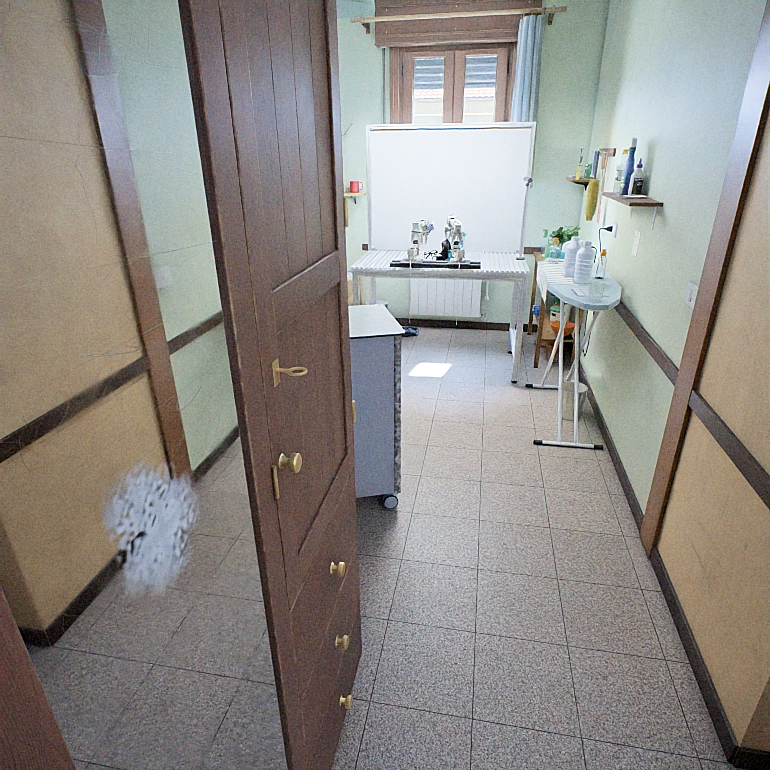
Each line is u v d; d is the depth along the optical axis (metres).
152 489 0.522
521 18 3.841
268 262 0.748
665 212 2.283
